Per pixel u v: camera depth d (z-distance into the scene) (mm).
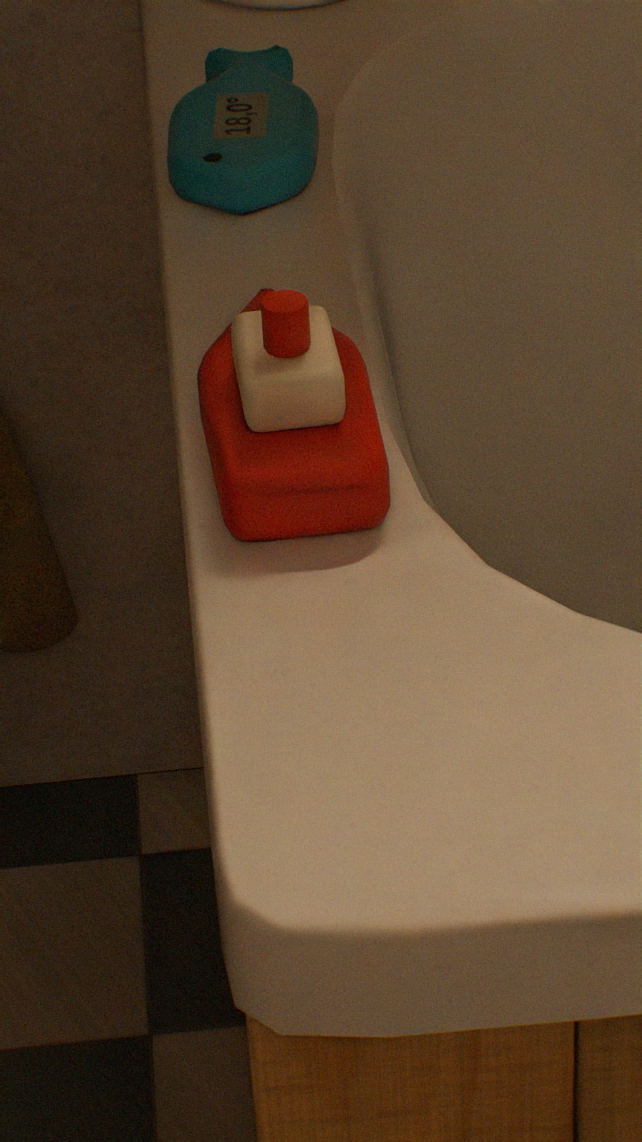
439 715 796
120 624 1587
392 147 1210
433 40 1225
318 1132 782
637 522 1407
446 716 796
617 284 1344
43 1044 1469
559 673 810
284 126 1080
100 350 1476
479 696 803
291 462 863
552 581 1382
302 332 871
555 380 1350
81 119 1394
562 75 1274
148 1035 1471
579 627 830
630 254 1338
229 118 1087
